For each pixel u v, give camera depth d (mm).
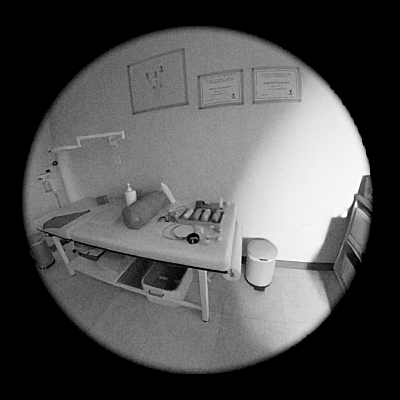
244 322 986
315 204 1159
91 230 1014
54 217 1229
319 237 1237
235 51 946
